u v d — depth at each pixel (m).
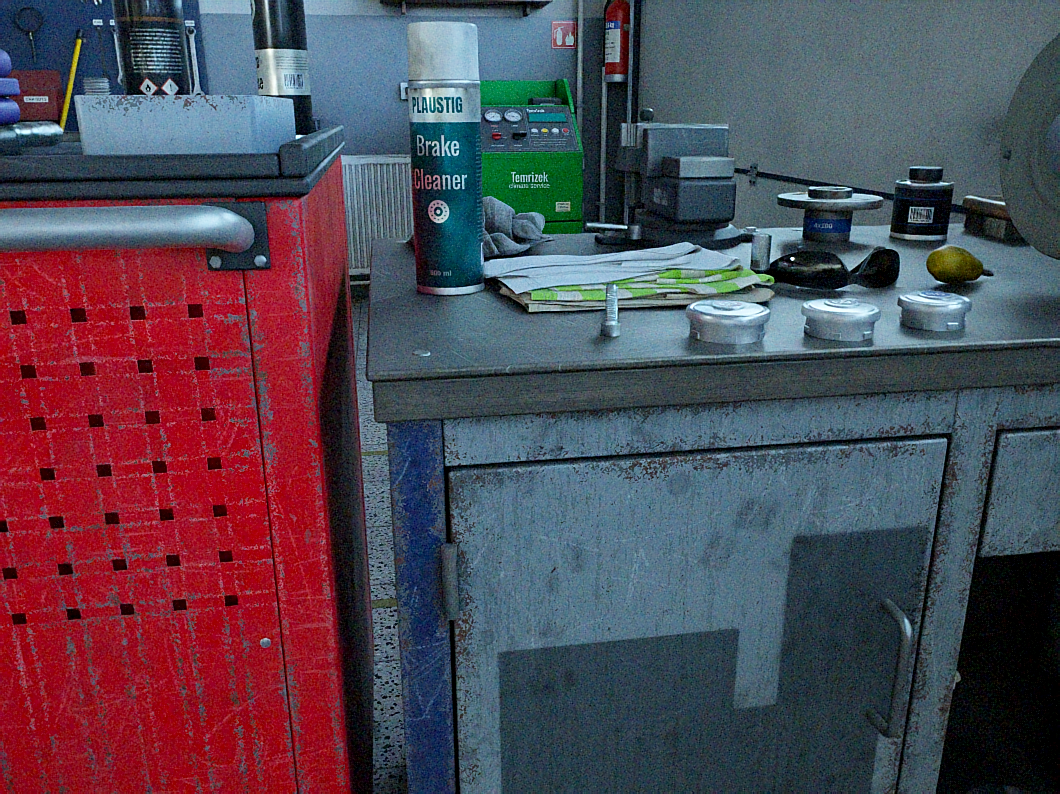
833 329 0.682
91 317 0.605
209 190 0.586
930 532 0.738
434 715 0.713
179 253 0.602
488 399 0.631
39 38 4.444
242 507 0.664
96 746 0.704
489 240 1.022
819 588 0.737
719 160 1.080
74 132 1.187
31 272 0.590
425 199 0.827
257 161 0.586
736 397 0.663
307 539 0.679
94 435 0.629
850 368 0.671
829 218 1.170
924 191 1.167
